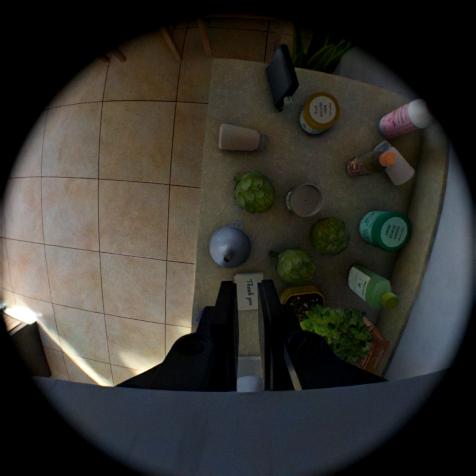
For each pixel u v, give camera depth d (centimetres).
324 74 45.4
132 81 123.2
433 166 43.8
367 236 50.8
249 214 54.5
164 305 162.3
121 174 138.8
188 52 118.1
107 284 159.6
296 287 55.1
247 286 57.9
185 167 136.7
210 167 51.9
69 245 152.8
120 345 173.8
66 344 177.2
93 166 137.7
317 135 49.2
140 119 129.6
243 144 46.5
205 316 8.5
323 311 43.7
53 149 134.8
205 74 121.8
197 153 134.3
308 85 46.3
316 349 5.8
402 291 51.9
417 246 48.4
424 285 46.6
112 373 182.7
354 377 5.1
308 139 49.5
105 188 141.4
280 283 58.9
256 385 62.3
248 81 46.6
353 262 56.7
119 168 137.8
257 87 46.9
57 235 151.1
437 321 40.9
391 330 53.7
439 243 43.3
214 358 6.0
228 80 46.6
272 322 6.4
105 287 160.4
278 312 7.0
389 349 53.1
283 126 49.0
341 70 104.5
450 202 40.3
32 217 148.1
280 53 37.3
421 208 47.9
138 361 177.3
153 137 132.4
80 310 166.8
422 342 44.1
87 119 129.6
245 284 57.7
